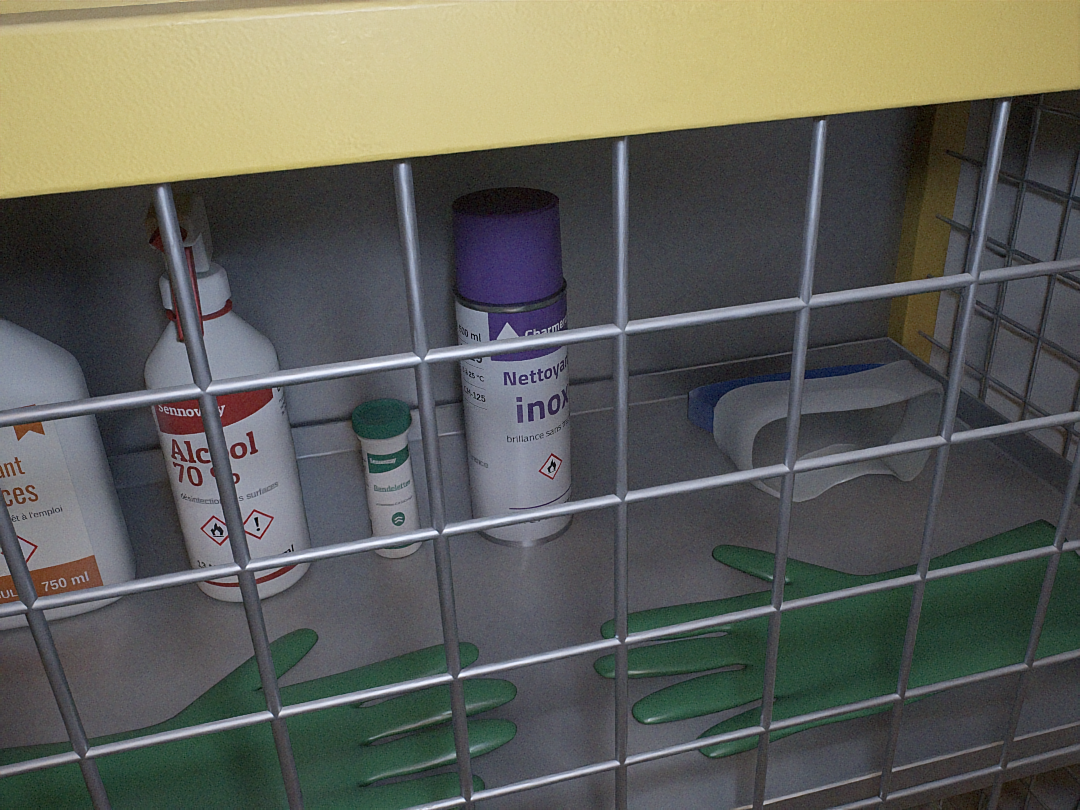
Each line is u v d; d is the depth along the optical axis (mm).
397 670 517
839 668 516
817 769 463
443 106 193
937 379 768
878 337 832
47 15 181
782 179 744
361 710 500
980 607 552
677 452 724
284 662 531
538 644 547
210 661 546
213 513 556
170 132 183
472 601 582
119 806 458
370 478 599
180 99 181
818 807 428
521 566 610
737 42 203
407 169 208
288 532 584
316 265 684
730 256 762
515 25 190
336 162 194
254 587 245
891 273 807
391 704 500
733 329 792
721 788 456
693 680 504
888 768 341
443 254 703
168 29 176
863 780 428
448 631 266
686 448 728
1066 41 222
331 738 487
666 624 542
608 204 718
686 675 521
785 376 788
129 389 689
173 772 475
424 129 195
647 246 741
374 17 183
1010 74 222
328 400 731
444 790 446
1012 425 285
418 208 684
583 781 463
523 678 524
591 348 767
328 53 184
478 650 534
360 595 592
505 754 479
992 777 451
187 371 521
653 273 752
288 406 725
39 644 236
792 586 573
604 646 282
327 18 181
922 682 497
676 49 200
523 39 192
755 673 512
